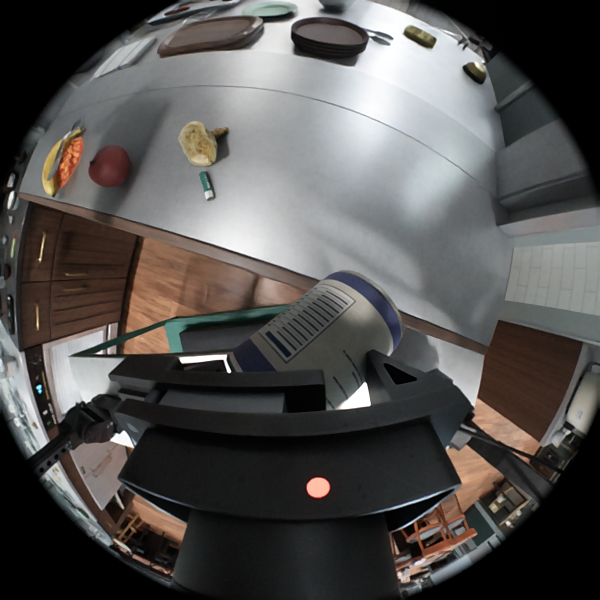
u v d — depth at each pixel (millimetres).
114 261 900
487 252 245
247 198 231
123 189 221
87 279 723
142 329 831
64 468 428
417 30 200
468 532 806
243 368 102
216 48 218
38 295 420
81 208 218
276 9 203
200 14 191
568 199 106
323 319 112
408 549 1132
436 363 415
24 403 325
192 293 1180
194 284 1175
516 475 114
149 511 1461
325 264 241
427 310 250
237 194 230
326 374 100
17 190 237
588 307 394
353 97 215
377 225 238
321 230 237
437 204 236
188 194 227
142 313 1183
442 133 222
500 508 1162
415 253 242
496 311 255
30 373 365
